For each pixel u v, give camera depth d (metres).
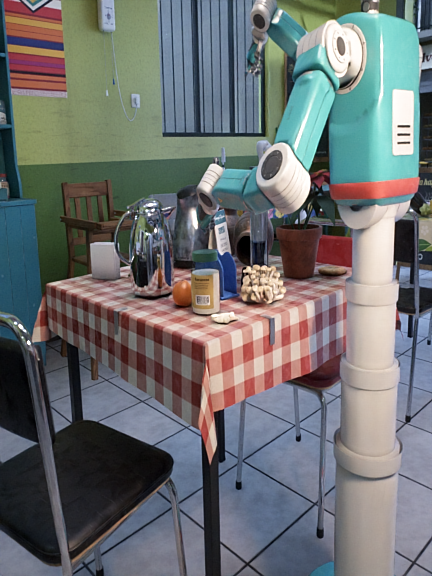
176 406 1.105
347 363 1.119
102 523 1.057
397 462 1.103
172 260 1.382
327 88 0.909
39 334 1.597
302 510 1.863
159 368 1.144
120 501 1.111
